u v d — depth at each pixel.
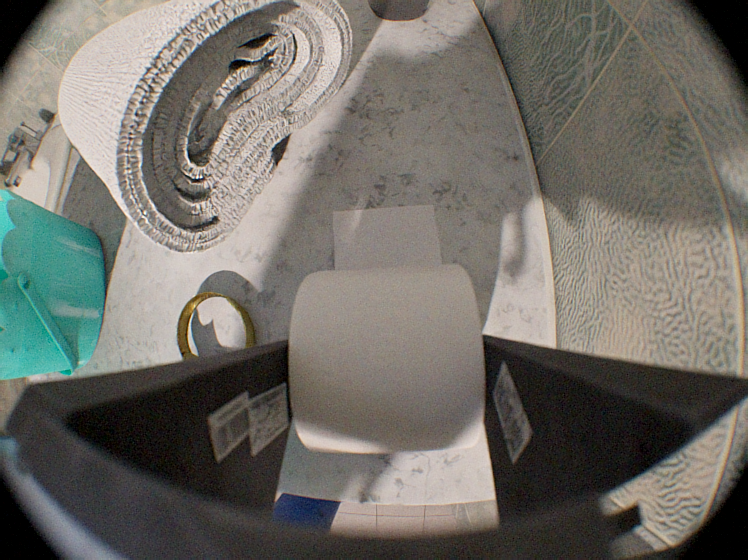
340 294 0.106
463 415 0.086
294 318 0.102
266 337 0.181
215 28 0.095
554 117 0.143
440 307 0.097
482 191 0.182
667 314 0.069
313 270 0.185
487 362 0.086
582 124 0.115
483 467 0.150
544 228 0.170
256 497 0.059
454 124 0.194
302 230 0.191
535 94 0.161
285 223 0.194
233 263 0.193
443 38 0.214
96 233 0.223
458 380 0.087
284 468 0.164
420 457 0.157
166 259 0.202
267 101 0.170
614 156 0.095
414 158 0.192
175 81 0.105
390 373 0.090
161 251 0.204
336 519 0.926
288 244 0.190
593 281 0.123
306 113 0.196
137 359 0.190
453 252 0.177
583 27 0.085
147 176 0.121
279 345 0.093
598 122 0.101
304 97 0.196
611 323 0.106
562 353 0.055
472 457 0.153
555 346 0.157
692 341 0.055
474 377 0.087
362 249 0.181
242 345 0.182
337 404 0.090
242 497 0.052
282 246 0.191
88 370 0.196
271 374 0.081
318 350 0.095
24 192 0.344
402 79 0.207
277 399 0.083
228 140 0.160
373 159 0.195
